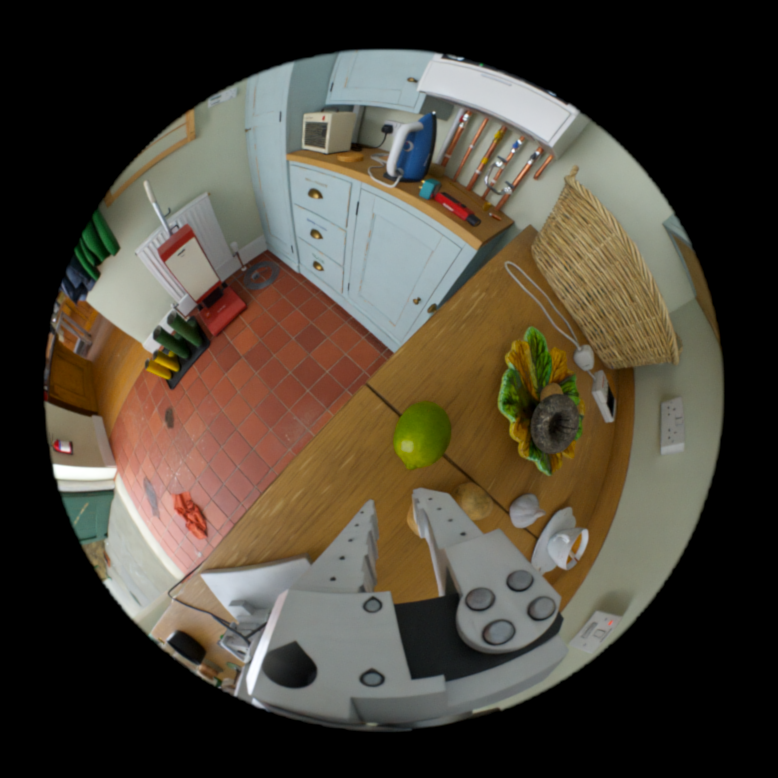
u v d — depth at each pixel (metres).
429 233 0.521
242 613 0.109
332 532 0.192
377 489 0.213
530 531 0.236
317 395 1.120
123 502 0.540
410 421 0.190
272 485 0.192
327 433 0.217
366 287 0.977
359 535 0.067
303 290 1.244
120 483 0.578
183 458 0.852
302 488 0.198
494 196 0.507
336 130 0.337
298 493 0.196
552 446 0.209
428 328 0.270
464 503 0.189
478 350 0.280
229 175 0.508
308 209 0.717
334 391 1.144
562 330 0.354
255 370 1.075
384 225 0.603
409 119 0.339
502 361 0.286
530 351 0.268
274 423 1.038
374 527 0.082
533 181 0.346
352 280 0.988
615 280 0.206
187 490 0.811
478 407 0.260
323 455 0.210
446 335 0.274
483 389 0.267
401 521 0.209
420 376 0.252
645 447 0.220
